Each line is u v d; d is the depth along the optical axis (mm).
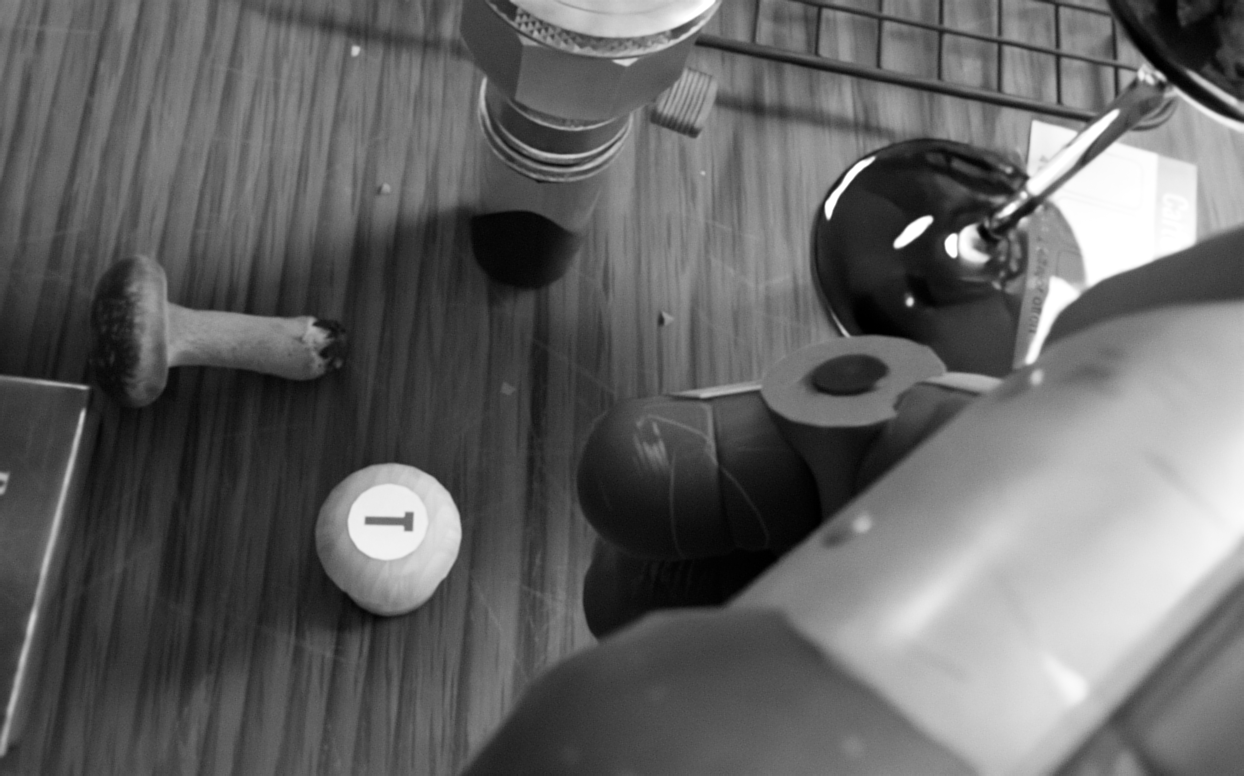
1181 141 359
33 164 293
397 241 304
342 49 319
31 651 247
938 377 86
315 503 278
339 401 287
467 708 269
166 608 265
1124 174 351
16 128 296
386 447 286
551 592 281
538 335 302
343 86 316
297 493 278
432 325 298
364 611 272
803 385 89
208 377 284
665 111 232
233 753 258
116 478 272
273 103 310
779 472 86
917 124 344
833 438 83
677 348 308
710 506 87
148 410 279
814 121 338
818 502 87
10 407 257
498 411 294
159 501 272
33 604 245
